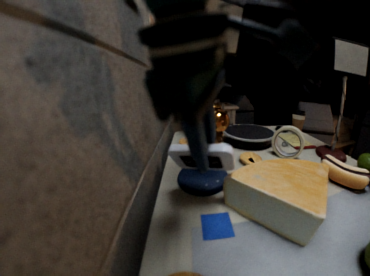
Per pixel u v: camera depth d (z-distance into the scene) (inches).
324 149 13.68
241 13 6.88
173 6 2.50
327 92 152.52
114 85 6.08
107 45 5.14
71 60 3.12
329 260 3.61
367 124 40.06
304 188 6.24
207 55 3.11
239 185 7.89
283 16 67.68
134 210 7.34
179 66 3.23
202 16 2.34
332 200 7.20
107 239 4.24
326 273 3.10
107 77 5.46
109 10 4.58
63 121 3.05
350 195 6.87
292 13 2.11
